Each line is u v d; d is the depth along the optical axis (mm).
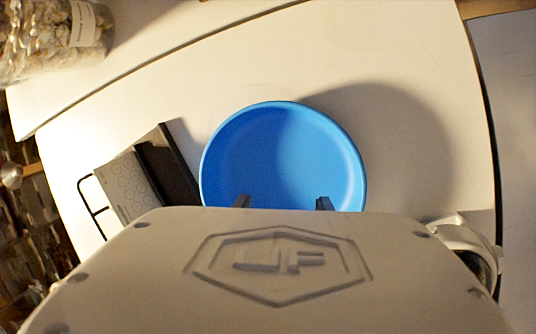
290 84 281
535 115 269
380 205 284
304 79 276
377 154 274
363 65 258
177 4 290
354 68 261
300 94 280
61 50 259
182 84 310
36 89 379
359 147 277
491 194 248
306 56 270
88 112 355
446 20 225
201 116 312
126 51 319
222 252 71
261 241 79
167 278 56
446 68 237
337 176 282
